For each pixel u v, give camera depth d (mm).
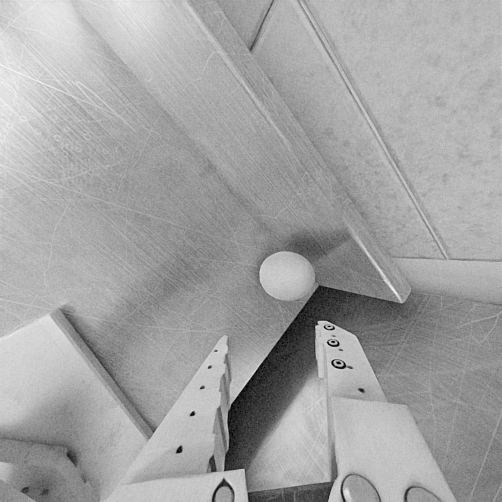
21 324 145
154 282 175
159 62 134
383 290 160
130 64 157
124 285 167
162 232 176
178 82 136
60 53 148
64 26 148
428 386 139
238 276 203
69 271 154
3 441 130
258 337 213
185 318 185
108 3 125
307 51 117
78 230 155
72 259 154
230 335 202
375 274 151
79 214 155
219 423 68
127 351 169
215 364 86
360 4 91
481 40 78
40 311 148
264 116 111
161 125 173
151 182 172
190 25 100
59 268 151
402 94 104
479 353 134
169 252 179
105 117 159
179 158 179
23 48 140
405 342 167
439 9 79
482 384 124
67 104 150
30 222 145
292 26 113
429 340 157
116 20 131
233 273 201
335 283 207
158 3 102
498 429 109
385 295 163
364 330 198
